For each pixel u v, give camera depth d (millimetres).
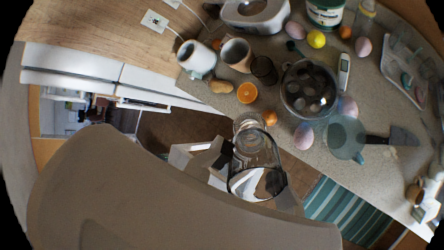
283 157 1263
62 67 216
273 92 441
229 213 54
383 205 218
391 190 211
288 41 393
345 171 317
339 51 328
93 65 328
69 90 2629
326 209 998
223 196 59
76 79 289
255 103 470
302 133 343
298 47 398
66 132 2936
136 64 463
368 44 232
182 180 55
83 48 251
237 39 396
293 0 393
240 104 497
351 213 853
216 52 560
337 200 957
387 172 233
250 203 64
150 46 470
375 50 254
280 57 430
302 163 1172
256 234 51
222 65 541
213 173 603
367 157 282
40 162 769
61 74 226
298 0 382
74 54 239
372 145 276
